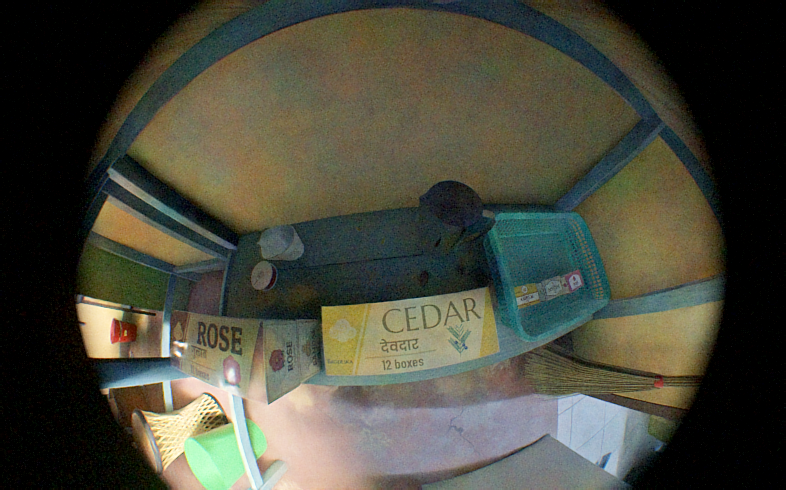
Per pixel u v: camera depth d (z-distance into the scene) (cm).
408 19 8.3
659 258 15.0
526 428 41.2
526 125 21.0
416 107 19.6
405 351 23.2
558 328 22.8
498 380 51.0
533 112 18.3
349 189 35.1
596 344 33.4
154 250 32.4
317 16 5.8
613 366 20.8
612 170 21.0
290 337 21.5
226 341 15.2
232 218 34.1
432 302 25.8
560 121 18.5
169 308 40.9
